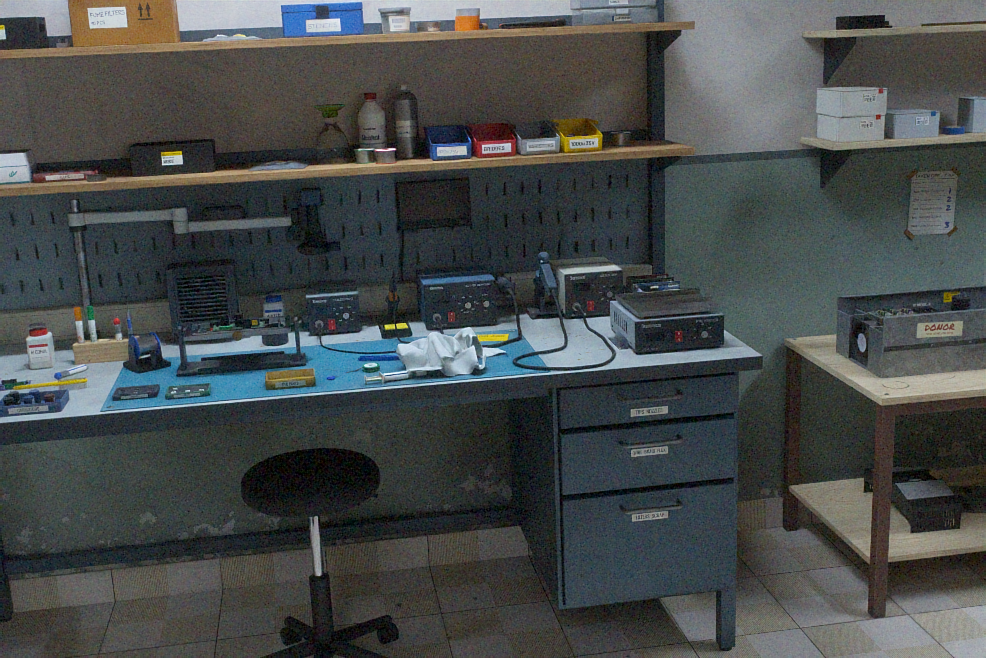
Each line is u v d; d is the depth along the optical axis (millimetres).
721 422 2746
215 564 3371
